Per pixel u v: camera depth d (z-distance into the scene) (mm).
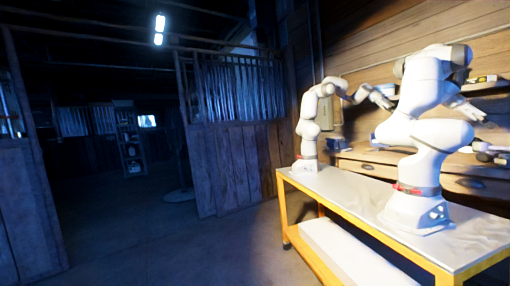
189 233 1858
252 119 2323
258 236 1715
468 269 446
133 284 1292
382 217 649
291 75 2546
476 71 1204
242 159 2265
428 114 1440
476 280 949
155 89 8883
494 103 1162
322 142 2365
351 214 715
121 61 7061
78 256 1645
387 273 888
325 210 2086
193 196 2781
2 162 1291
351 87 1930
